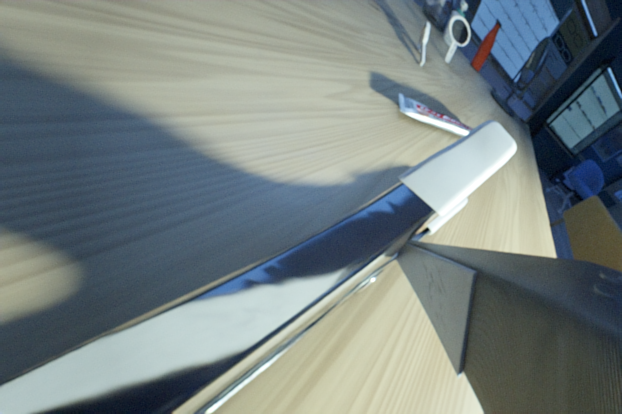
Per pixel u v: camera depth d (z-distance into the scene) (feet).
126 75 0.266
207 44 0.339
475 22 6.138
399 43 0.915
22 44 0.245
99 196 0.207
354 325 0.242
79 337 0.173
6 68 0.231
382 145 0.439
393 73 0.691
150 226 0.208
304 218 0.268
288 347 0.196
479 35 6.351
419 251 0.204
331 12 0.648
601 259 1.632
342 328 0.235
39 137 0.214
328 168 0.327
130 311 0.184
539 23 6.191
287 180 0.283
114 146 0.228
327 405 0.207
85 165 0.214
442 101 0.872
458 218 0.472
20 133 0.211
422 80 0.848
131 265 0.194
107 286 0.186
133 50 0.285
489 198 0.647
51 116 0.223
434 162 0.208
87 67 0.255
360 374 0.227
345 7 0.739
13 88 0.225
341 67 0.511
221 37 0.360
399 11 1.252
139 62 0.280
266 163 0.281
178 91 0.281
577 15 6.135
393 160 0.434
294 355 0.208
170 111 0.264
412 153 0.495
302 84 0.399
